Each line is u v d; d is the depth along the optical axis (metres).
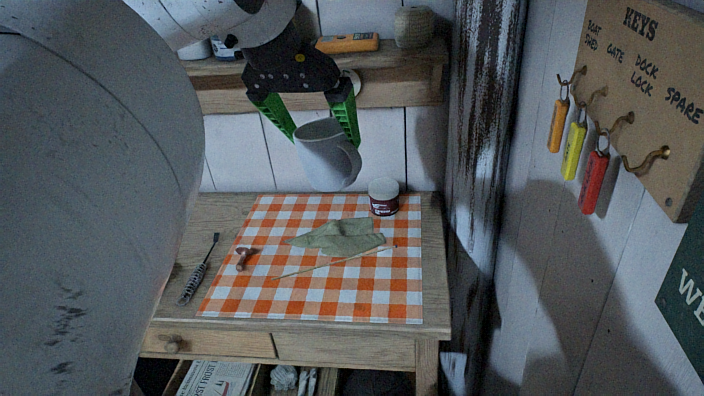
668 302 0.323
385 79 0.954
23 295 0.072
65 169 0.086
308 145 0.559
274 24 0.415
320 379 1.279
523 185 0.822
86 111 0.097
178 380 1.324
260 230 1.042
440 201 1.081
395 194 1.014
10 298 0.071
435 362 0.843
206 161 1.164
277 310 0.828
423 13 0.797
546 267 0.682
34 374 0.072
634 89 0.368
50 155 0.085
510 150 0.934
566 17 0.581
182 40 0.324
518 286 0.865
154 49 0.134
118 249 0.094
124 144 0.103
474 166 0.931
